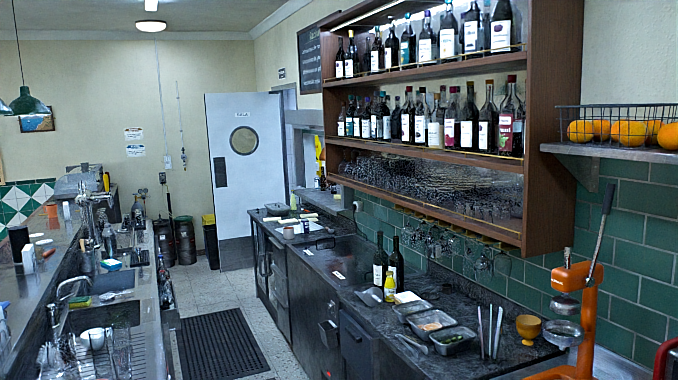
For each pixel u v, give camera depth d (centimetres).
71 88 521.6
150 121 559.4
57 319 212.7
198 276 530.5
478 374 162.8
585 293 146.9
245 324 405.6
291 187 641.3
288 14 443.8
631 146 126.3
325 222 386.4
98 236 370.7
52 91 514.8
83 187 323.1
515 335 188.6
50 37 504.3
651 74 136.2
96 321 235.3
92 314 234.0
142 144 559.6
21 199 518.9
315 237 343.5
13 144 507.9
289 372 330.2
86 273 284.1
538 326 176.2
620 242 151.8
